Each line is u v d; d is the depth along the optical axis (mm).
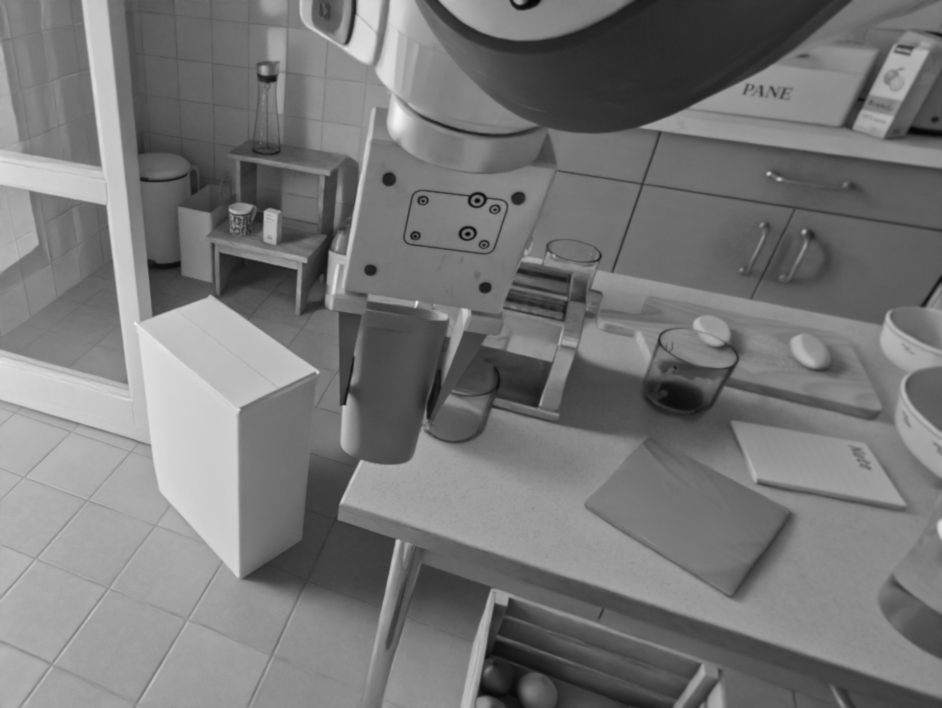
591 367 938
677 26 109
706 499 726
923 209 1588
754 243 1760
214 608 1498
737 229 1758
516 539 685
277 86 2499
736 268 1807
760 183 1686
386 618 878
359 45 283
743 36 108
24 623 1452
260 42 2440
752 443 806
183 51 2570
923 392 841
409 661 1410
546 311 817
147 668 1379
